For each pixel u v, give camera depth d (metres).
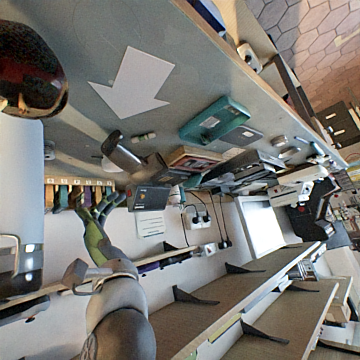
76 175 0.553
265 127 0.516
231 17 0.949
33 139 0.267
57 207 0.538
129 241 0.755
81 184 0.563
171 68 0.274
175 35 0.233
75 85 0.269
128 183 0.717
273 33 1.271
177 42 0.241
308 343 0.827
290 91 1.154
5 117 0.248
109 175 0.605
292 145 0.698
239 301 0.638
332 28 1.343
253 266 1.091
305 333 0.893
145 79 0.283
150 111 0.356
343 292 1.543
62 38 0.212
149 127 0.404
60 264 0.583
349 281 1.730
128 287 0.253
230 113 0.414
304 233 1.742
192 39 0.242
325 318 1.463
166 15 0.211
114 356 0.188
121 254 0.305
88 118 0.338
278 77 1.423
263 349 0.842
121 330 0.203
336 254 2.321
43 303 0.444
